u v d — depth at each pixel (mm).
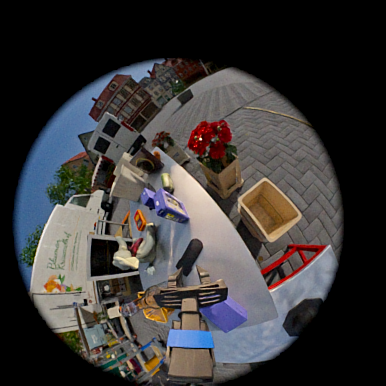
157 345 539
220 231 251
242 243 204
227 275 208
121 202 2991
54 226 1361
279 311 124
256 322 108
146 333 984
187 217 316
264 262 442
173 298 131
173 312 278
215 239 255
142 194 334
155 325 904
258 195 386
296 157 283
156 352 532
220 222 256
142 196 330
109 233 3636
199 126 320
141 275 459
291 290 127
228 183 617
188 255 290
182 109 2169
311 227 232
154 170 577
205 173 659
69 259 1457
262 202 401
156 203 250
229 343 175
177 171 432
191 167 1067
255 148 557
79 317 718
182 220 321
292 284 133
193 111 1515
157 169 561
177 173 428
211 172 528
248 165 611
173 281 169
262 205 418
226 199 724
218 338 217
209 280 148
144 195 320
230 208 690
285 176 387
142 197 327
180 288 146
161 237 405
